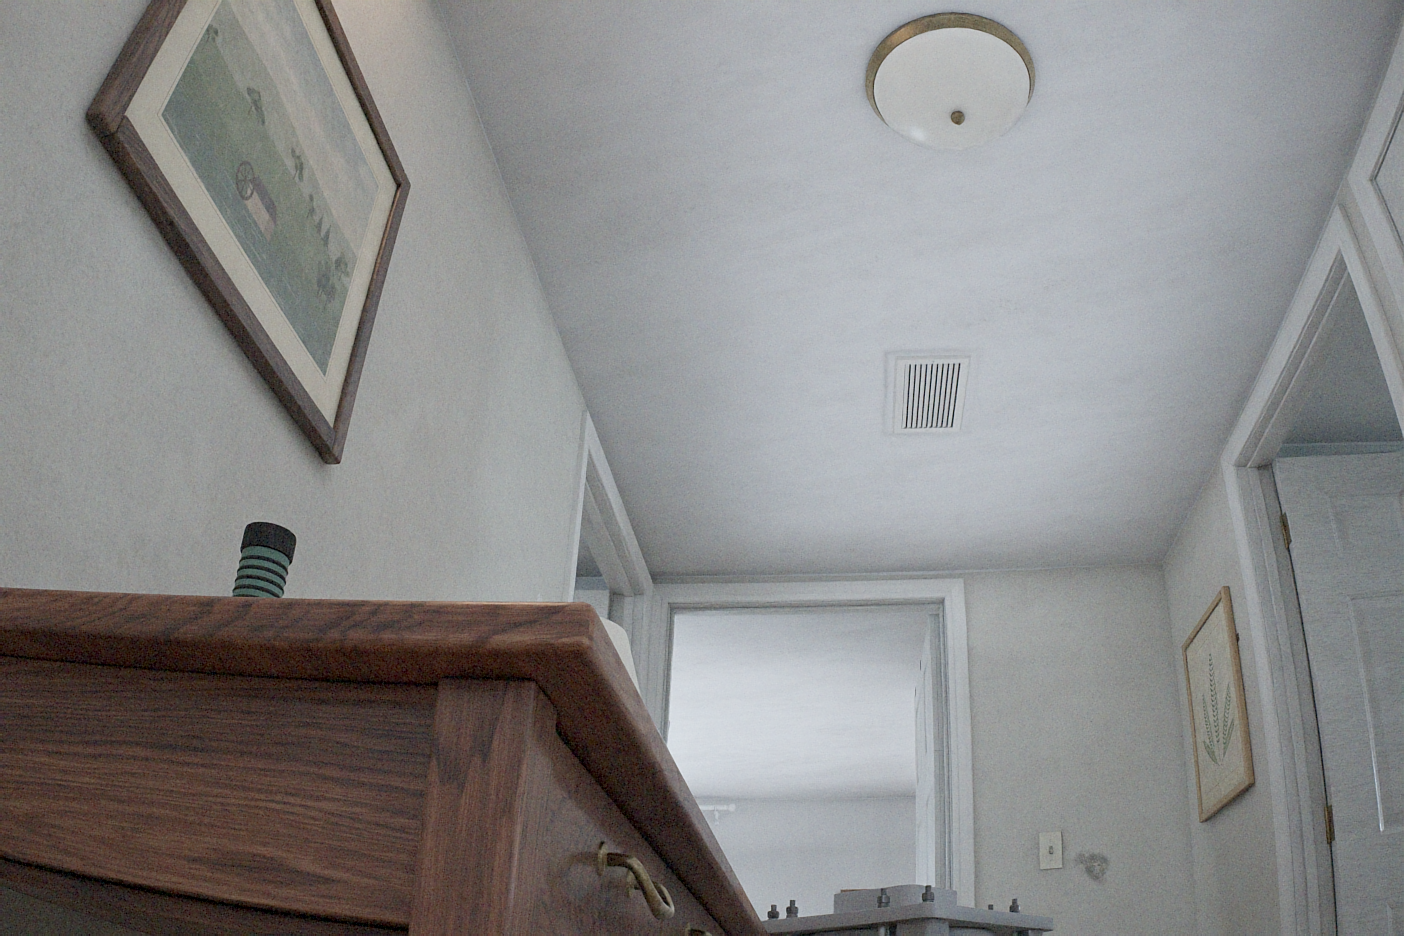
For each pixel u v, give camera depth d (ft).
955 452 9.523
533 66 6.144
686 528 11.042
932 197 6.871
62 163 2.706
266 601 1.692
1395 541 8.000
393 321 5.193
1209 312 7.579
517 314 7.294
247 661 1.740
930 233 7.167
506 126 6.570
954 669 10.979
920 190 6.827
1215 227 6.800
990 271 7.443
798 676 14.600
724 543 11.282
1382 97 5.379
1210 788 9.091
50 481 2.691
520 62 6.120
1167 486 9.808
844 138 6.497
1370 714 7.361
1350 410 8.484
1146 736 10.286
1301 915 6.831
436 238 5.781
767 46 5.926
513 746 1.627
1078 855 9.815
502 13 5.806
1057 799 10.140
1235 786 8.367
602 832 2.190
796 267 7.573
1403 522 8.072
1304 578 8.039
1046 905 9.625
